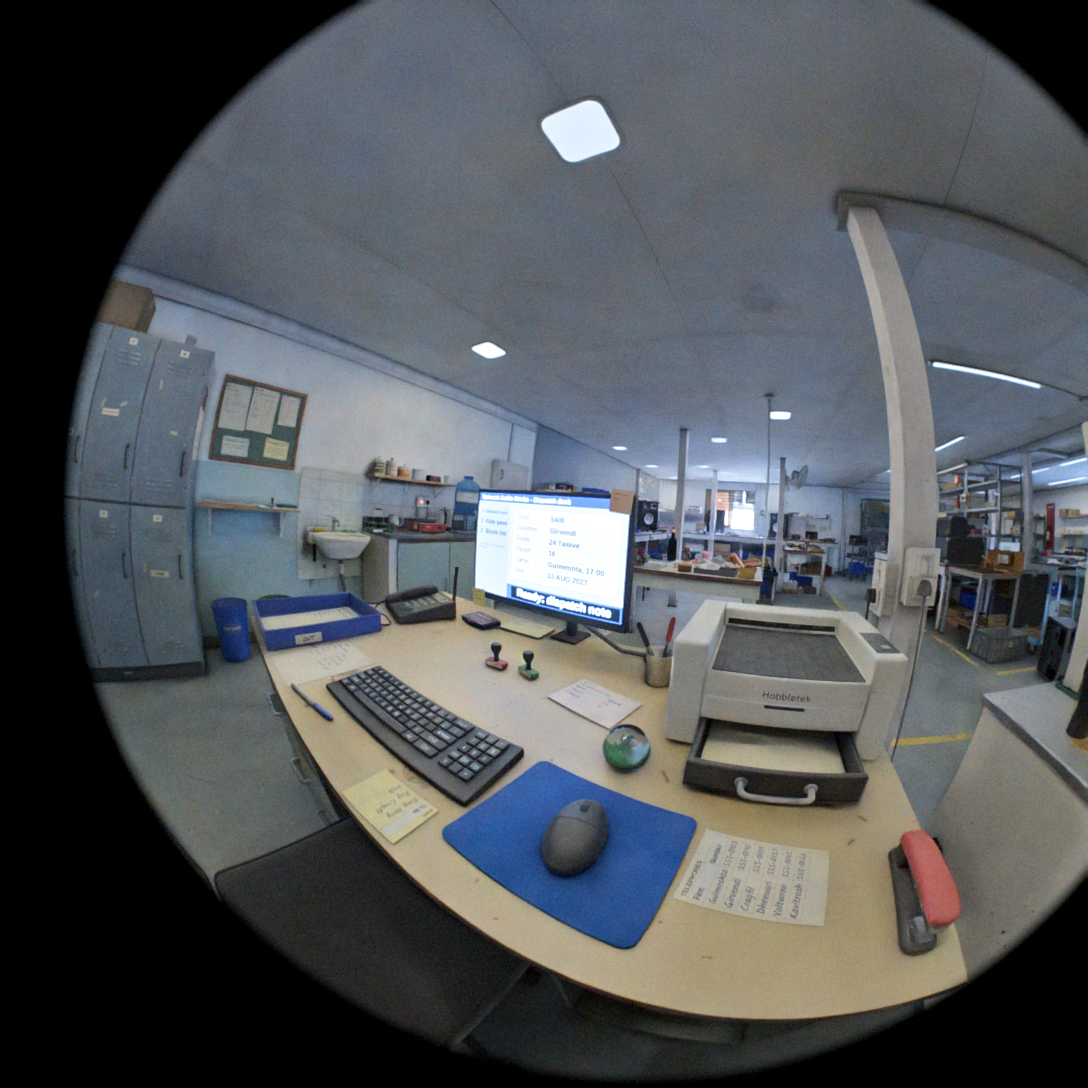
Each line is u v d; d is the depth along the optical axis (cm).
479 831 21.0
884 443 355.4
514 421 379.2
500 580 77.0
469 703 46.6
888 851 16.0
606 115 52.5
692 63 32.8
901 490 65.6
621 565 65.9
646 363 238.2
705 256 119.8
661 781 34.4
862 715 34.5
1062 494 325.2
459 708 44.3
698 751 38.2
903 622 61.4
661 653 67.7
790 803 25.4
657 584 224.1
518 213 94.3
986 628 188.5
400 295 135.6
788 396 269.2
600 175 78.4
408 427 244.2
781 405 293.5
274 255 64.6
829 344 173.9
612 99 46.9
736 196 83.4
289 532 146.4
